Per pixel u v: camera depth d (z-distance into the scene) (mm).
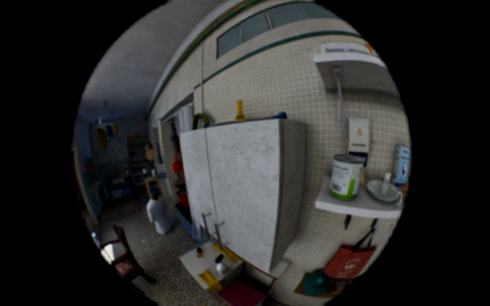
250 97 536
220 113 698
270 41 393
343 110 295
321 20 201
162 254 1339
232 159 341
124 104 1992
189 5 347
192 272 651
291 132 281
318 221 407
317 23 224
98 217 1432
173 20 476
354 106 265
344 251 288
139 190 3300
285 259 543
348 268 233
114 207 2255
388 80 84
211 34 629
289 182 300
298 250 484
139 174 3510
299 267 483
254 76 496
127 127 3058
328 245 372
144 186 3442
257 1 301
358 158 203
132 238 1456
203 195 519
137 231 1696
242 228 372
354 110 269
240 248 411
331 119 331
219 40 627
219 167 390
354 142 241
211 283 563
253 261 373
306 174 427
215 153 392
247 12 396
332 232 362
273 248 298
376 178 238
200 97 822
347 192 190
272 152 252
